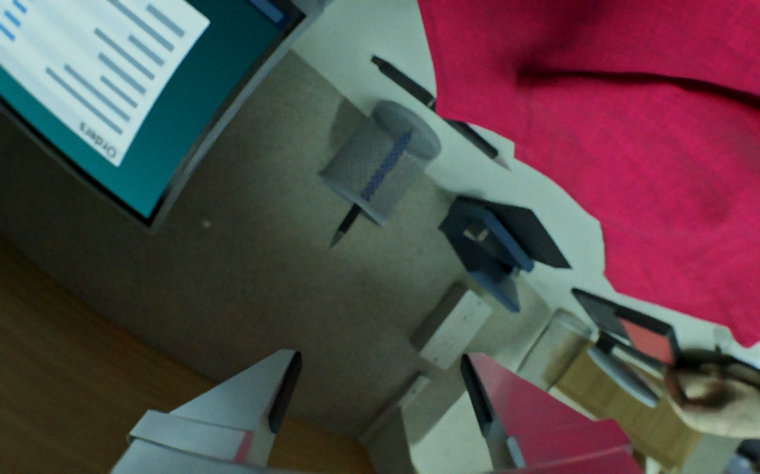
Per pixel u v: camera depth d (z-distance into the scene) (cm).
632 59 8.9
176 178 21.2
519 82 13.6
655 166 11.8
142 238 30.4
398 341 44.9
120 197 20.8
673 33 6.7
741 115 5.9
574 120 13.3
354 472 37.5
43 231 25.4
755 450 168.8
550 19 9.8
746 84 5.6
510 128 19.4
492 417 7.2
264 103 32.3
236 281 35.2
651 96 8.8
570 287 37.4
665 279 18.8
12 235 23.7
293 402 41.1
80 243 27.6
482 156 25.9
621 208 15.7
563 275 35.7
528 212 28.2
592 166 15.2
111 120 18.0
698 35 6.0
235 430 6.0
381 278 41.7
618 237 19.0
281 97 32.8
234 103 19.7
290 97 33.1
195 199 31.8
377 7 17.0
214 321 35.1
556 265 33.1
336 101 35.0
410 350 46.1
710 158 8.4
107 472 15.4
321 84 33.9
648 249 17.7
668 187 12.0
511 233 34.6
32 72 14.4
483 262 31.2
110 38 15.3
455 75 18.4
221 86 18.9
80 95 16.5
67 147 17.9
